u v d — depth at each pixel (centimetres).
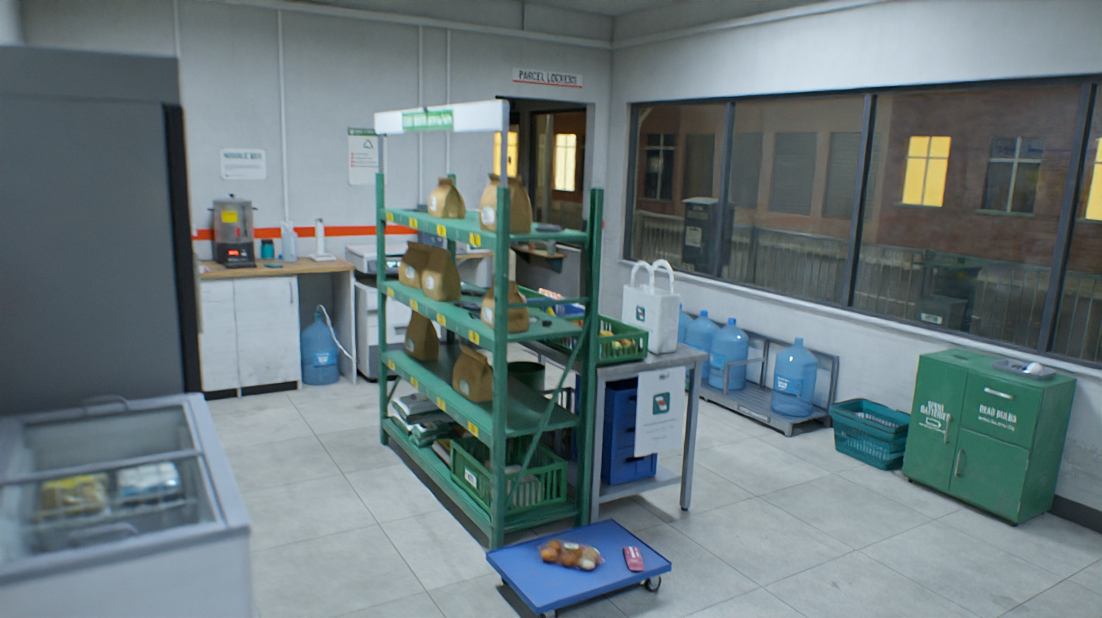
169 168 234.5
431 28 561.1
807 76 469.8
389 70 551.3
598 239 293.6
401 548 313.8
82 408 220.9
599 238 293.8
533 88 615.4
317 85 527.1
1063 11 339.1
